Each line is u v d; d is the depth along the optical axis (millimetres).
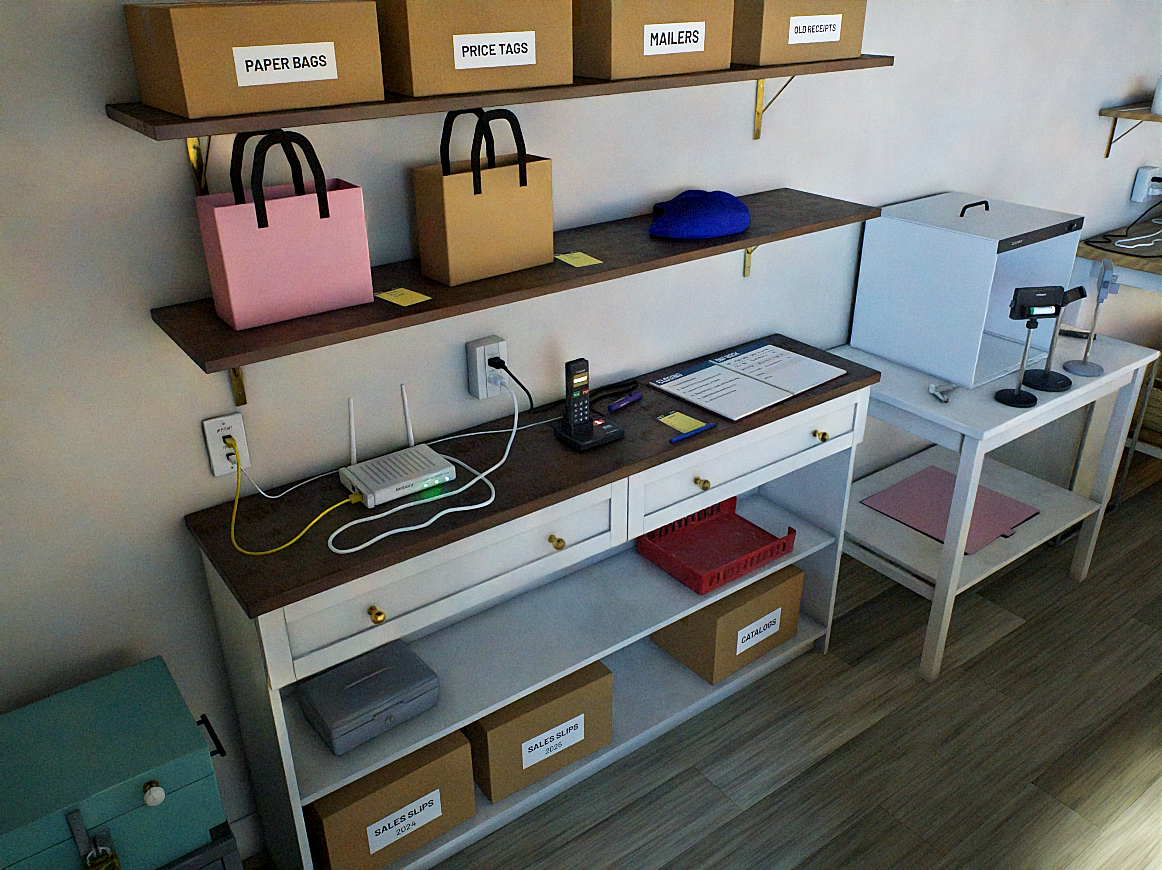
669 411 2157
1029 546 2726
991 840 2176
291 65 1355
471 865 2128
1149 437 3435
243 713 1921
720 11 1781
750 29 1888
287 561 1626
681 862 2130
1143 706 2561
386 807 1949
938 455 3232
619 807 2271
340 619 1662
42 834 1397
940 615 2554
